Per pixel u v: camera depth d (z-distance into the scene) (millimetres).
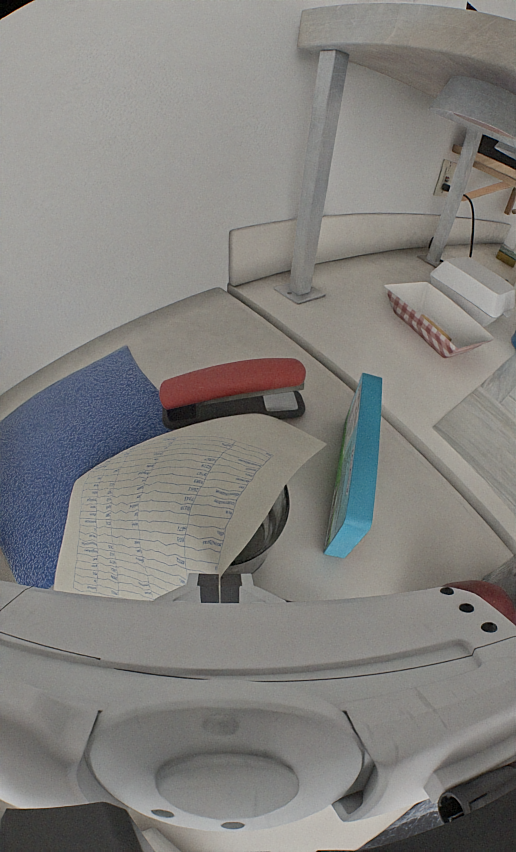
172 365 387
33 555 253
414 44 87
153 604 103
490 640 81
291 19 118
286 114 278
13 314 292
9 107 86
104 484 262
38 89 89
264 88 226
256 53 167
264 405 353
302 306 472
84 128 169
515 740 51
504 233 902
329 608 109
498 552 299
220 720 55
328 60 159
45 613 83
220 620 98
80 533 264
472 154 379
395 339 453
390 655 82
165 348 403
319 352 422
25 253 247
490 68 74
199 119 235
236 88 212
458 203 499
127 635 83
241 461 219
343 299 495
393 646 85
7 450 304
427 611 104
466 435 372
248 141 297
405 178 493
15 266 250
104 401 348
